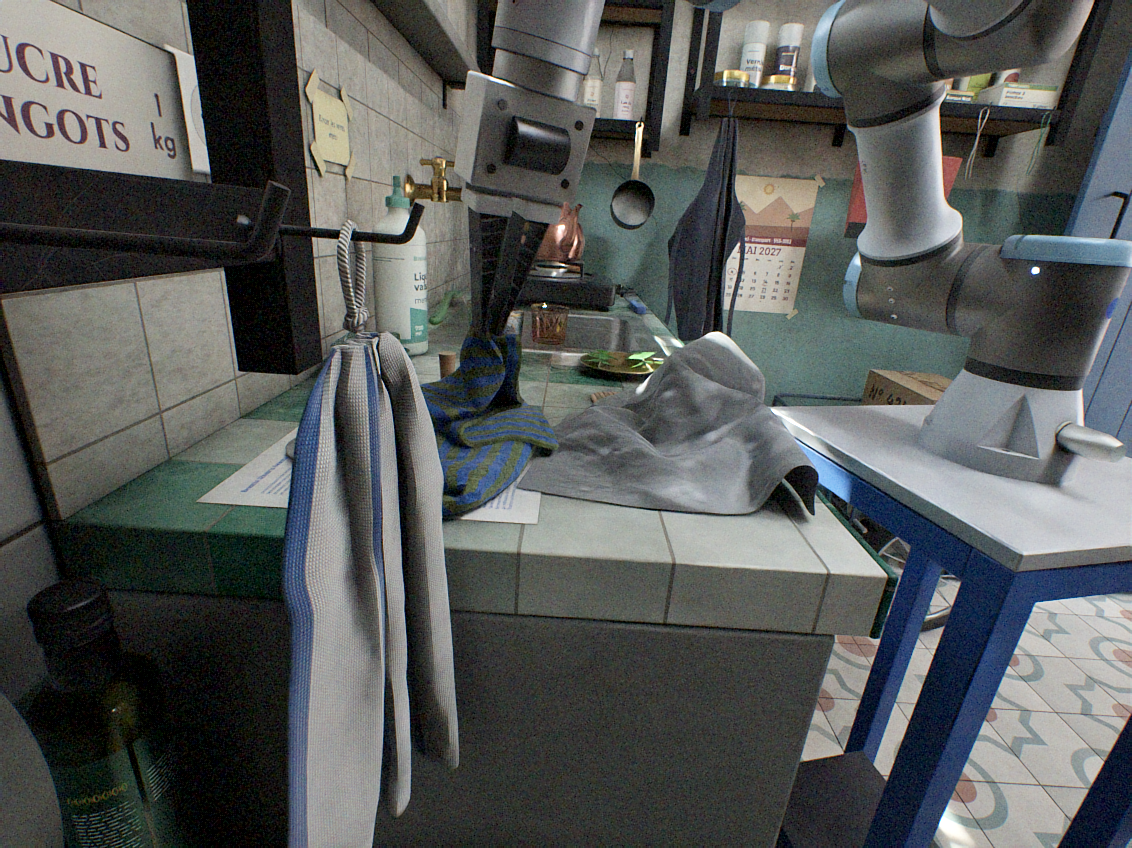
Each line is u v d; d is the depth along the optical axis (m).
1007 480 0.485
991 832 1.064
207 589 0.363
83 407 0.356
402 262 0.751
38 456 0.331
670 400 0.500
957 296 0.516
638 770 0.413
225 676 0.388
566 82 0.338
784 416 0.619
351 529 0.245
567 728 0.400
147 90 0.217
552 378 0.744
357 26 0.770
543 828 0.436
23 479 0.332
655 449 0.469
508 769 0.415
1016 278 0.477
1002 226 1.768
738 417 0.517
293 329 0.261
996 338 0.494
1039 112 1.430
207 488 0.399
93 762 0.305
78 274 0.148
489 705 0.393
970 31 0.356
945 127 1.598
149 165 0.221
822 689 1.376
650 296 1.861
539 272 1.446
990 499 0.445
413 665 0.334
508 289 0.419
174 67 0.232
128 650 0.381
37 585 0.345
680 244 1.552
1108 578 0.402
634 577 0.354
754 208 1.759
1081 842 0.584
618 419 0.527
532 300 1.334
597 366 0.809
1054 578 0.388
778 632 0.370
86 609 0.294
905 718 1.308
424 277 0.785
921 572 0.771
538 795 0.424
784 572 0.351
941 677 0.429
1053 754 1.241
